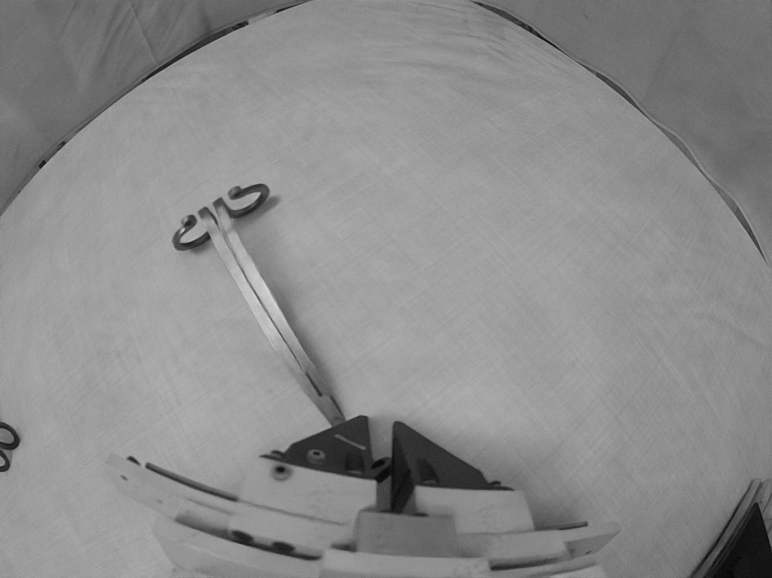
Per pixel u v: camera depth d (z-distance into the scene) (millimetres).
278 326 191
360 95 297
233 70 324
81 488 160
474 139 276
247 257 194
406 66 317
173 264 231
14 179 260
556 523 167
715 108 229
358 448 135
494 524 98
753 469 158
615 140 287
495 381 203
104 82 292
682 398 193
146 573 141
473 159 267
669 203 260
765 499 120
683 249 241
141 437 183
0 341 197
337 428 150
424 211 247
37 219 255
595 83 326
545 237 241
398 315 219
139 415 188
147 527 157
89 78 269
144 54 313
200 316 217
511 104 297
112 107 319
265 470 100
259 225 243
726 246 245
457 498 108
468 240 239
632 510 165
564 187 260
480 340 213
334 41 340
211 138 280
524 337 213
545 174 264
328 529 85
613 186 263
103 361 201
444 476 123
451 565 72
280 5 385
